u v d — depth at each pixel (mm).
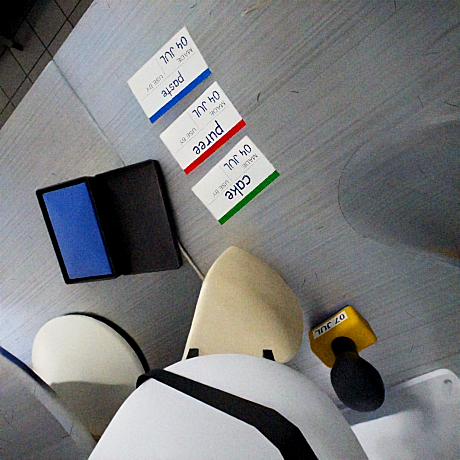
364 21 160
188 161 210
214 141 200
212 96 194
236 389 57
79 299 278
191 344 143
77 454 137
